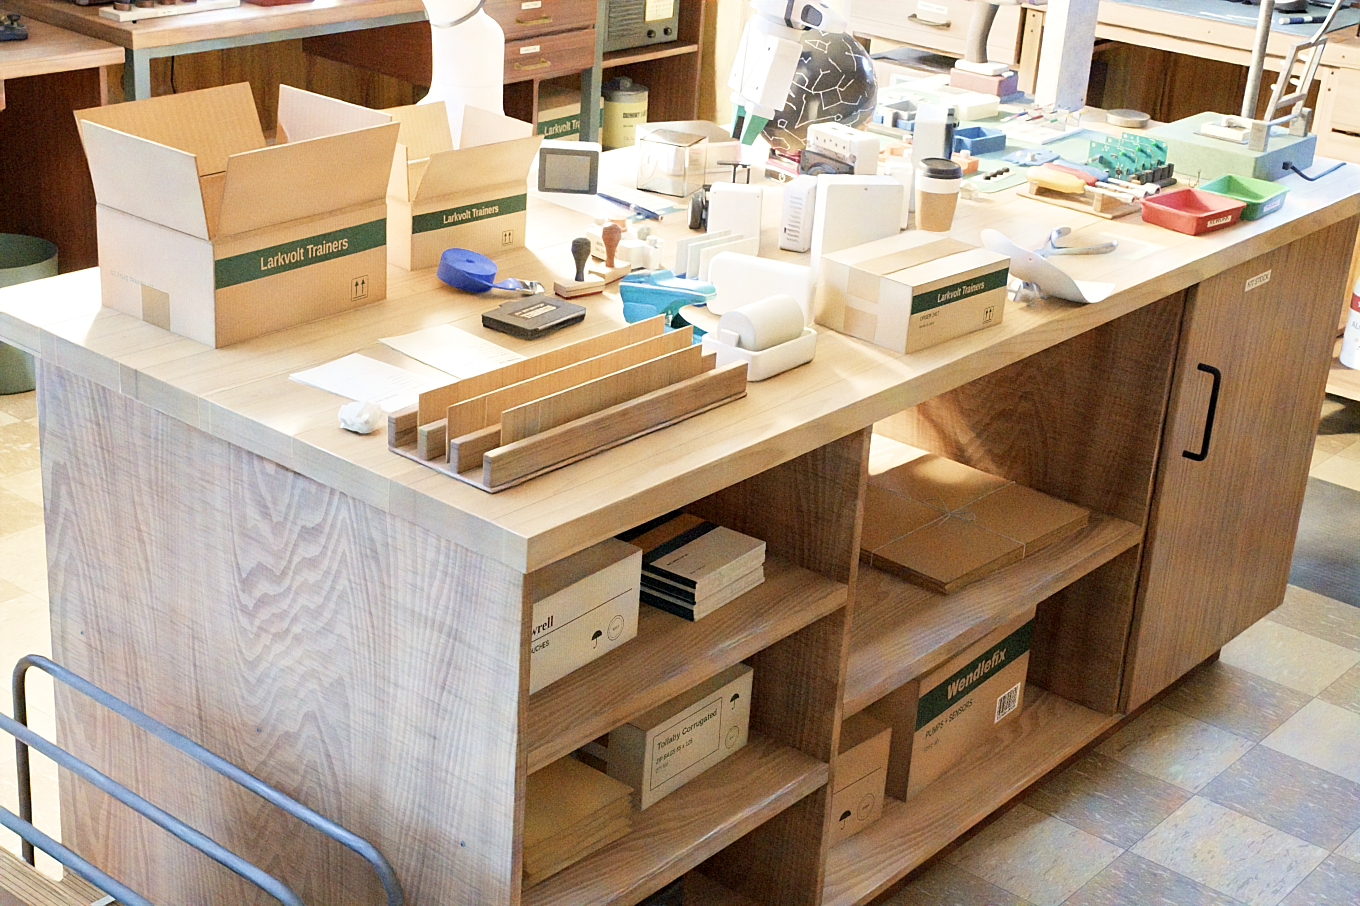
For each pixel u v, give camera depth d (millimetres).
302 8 4757
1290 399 3488
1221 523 3412
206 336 2365
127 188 2368
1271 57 4647
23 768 2583
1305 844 3262
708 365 2345
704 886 2834
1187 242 3031
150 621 2492
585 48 5568
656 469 2129
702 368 2338
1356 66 4492
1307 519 4433
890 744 3052
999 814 3263
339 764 2325
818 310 2581
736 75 2934
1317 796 3398
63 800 2729
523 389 2150
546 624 2240
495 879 2201
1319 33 3303
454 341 2433
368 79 5916
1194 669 3740
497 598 2083
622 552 2343
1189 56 5493
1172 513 3240
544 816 2380
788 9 2825
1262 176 3338
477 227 2727
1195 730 3570
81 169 4557
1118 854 3198
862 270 2516
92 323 2412
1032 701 3376
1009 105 3776
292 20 4734
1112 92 5659
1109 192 3121
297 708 2349
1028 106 3775
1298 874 3183
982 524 3127
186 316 2377
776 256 2838
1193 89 5509
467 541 2014
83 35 4473
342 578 2235
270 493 2277
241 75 5561
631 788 2458
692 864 2464
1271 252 3237
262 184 2328
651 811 2527
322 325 2460
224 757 2467
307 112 2569
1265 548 3606
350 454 2112
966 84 3827
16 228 4775
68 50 4334
